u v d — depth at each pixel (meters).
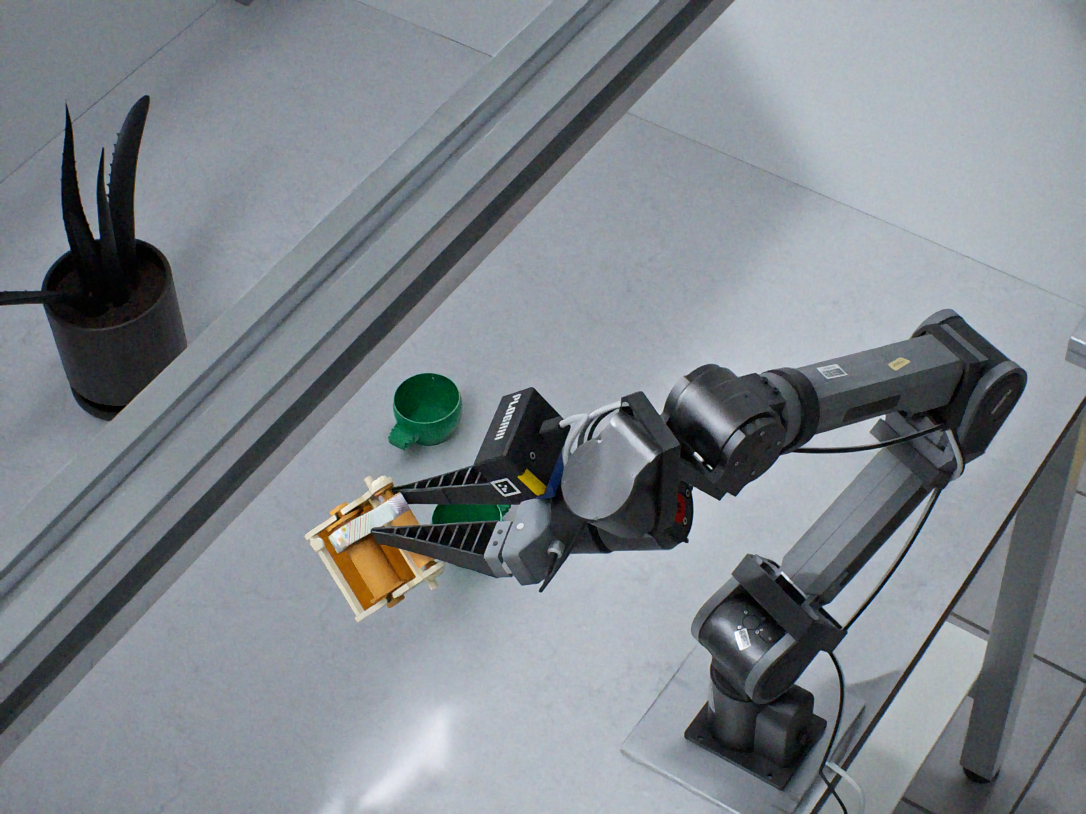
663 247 2.173
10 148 2.276
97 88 2.362
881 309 2.101
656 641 1.842
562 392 2.044
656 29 0.831
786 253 2.160
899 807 2.664
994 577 2.901
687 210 2.209
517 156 0.774
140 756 1.783
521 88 0.807
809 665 1.818
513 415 1.433
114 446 0.681
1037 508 2.249
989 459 1.964
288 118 2.337
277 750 1.782
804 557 1.654
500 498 1.536
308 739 1.789
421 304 0.758
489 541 1.482
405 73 2.381
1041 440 1.977
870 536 1.640
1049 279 2.095
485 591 1.887
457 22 2.391
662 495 1.384
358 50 2.413
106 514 0.662
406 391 2.017
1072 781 2.676
